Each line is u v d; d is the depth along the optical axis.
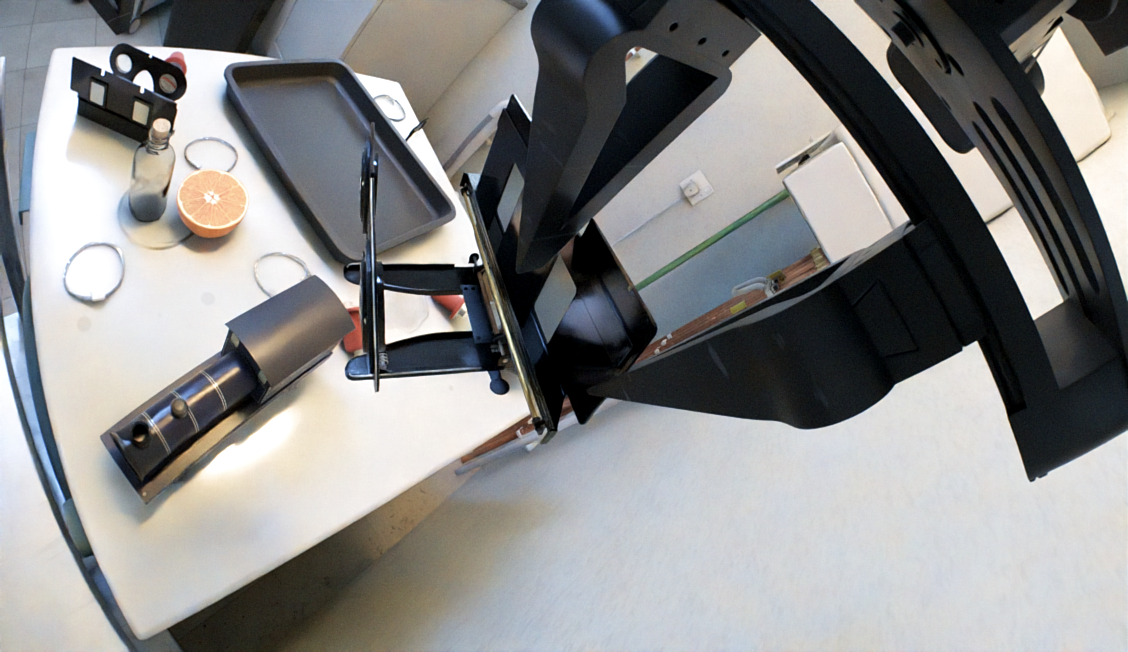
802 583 0.277
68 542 0.179
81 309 0.212
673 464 0.627
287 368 0.271
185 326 0.286
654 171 1.432
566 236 0.127
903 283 0.055
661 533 0.470
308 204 0.400
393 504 1.185
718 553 0.376
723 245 1.408
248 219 0.370
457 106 1.676
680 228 1.454
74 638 0.140
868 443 0.373
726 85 0.103
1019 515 0.182
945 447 0.289
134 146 0.283
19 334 0.451
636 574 0.421
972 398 0.309
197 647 0.609
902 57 0.113
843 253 0.726
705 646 0.276
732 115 1.265
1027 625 0.121
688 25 0.074
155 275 0.276
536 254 0.126
